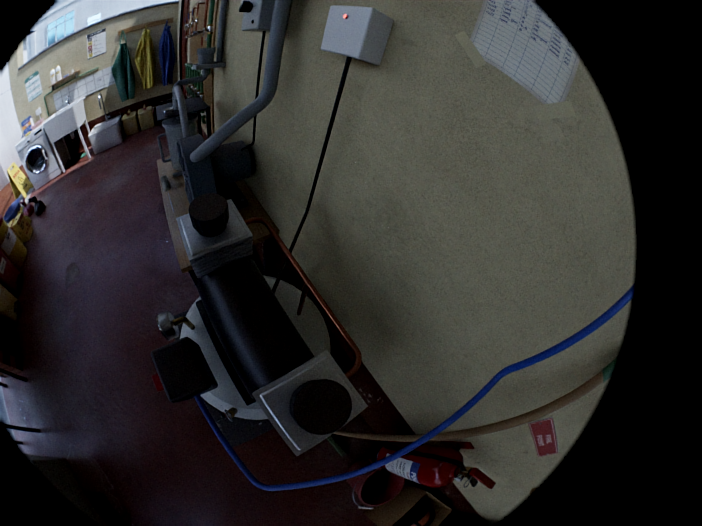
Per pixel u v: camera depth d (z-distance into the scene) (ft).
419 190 1.016
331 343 2.751
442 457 0.859
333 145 1.445
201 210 0.983
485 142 0.592
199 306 1.456
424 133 0.846
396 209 1.205
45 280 2.752
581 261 0.269
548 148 0.323
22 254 2.558
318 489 1.855
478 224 0.770
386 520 0.994
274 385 0.718
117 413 1.958
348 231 1.681
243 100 2.357
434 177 0.906
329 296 2.332
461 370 1.016
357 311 1.957
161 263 3.947
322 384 0.616
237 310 1.063
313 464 2.190
